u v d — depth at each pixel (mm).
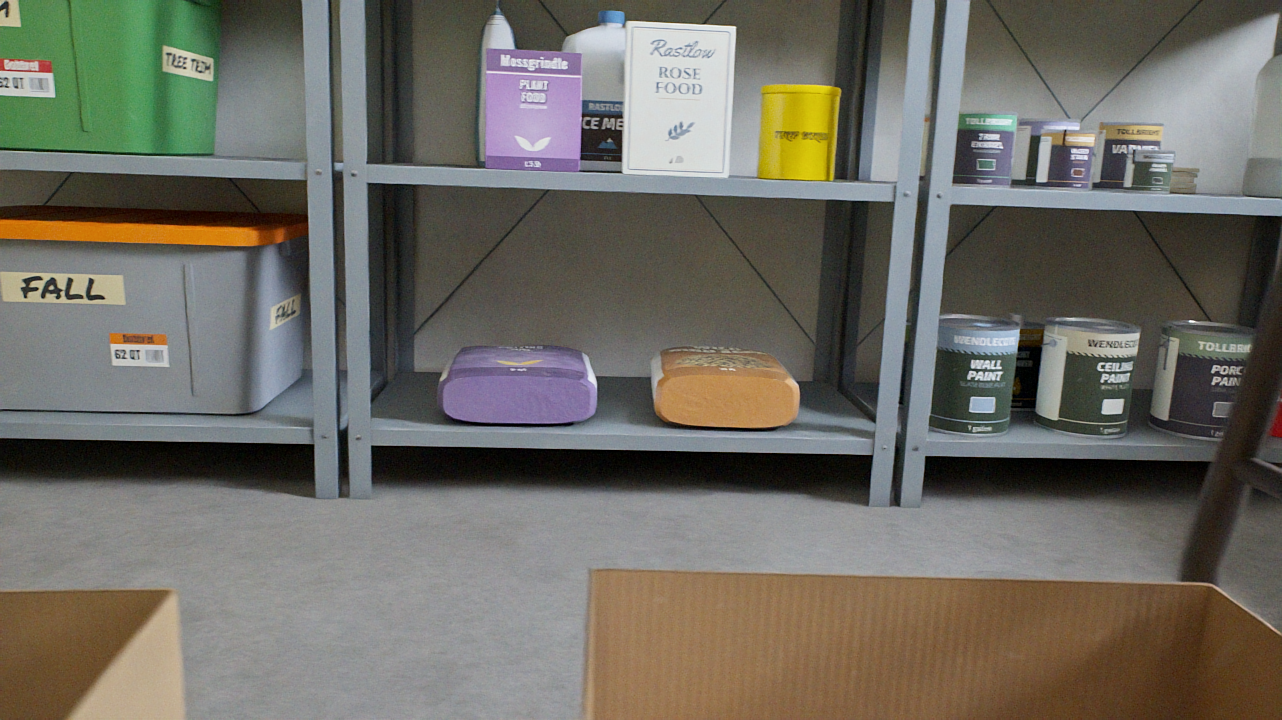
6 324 1630
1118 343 1738
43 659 593
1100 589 659
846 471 1925
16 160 1531
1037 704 674
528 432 1667
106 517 1545
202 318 1646
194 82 1768
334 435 1643
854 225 2059
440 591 1331
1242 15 2071
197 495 1657
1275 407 632
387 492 1707
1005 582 656
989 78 2064
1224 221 2155
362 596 1307
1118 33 2062
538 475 1829
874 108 2045
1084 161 1673
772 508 1702
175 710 594
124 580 1327
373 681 1099
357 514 1599
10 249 1599
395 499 1674
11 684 594
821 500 1752
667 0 1994
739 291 2120
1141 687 674
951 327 1732
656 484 1804
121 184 1999
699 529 1591
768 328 2139
